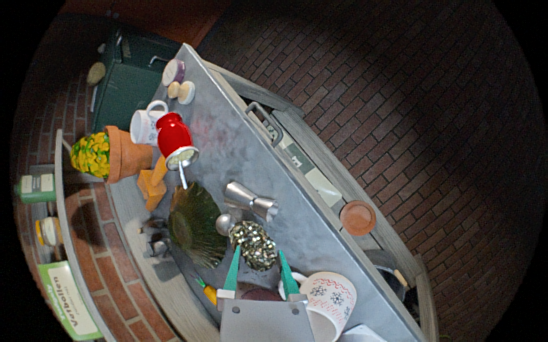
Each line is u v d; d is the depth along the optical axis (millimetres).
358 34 1021
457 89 761
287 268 202
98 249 412
